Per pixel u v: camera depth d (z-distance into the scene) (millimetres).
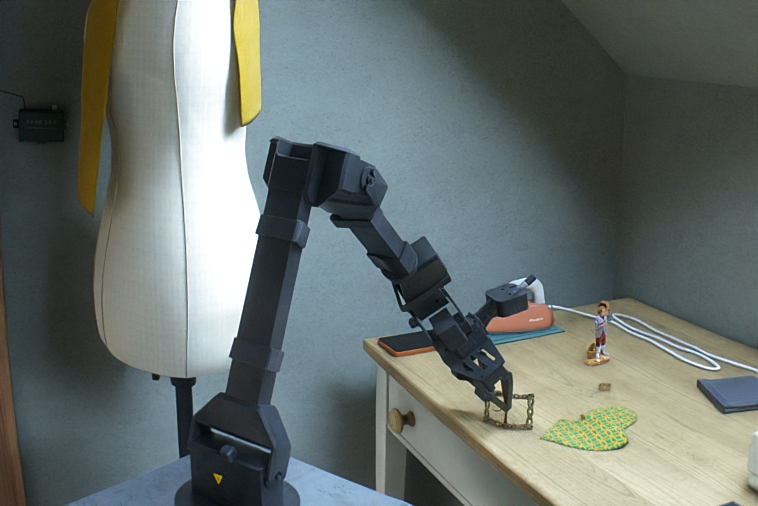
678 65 1598
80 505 791
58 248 1297
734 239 1477
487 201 1647
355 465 1520
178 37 1003
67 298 1300
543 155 1703
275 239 787
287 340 1467
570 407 1169
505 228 1665
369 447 1533
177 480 879
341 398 1510
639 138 1744
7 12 1270
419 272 994
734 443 1023
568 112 1730
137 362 997
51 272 1291
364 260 1534
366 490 896
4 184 1262
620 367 1320
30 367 1266
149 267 992
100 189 1332
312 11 1496
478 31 1639
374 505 862
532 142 1692
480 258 1640
